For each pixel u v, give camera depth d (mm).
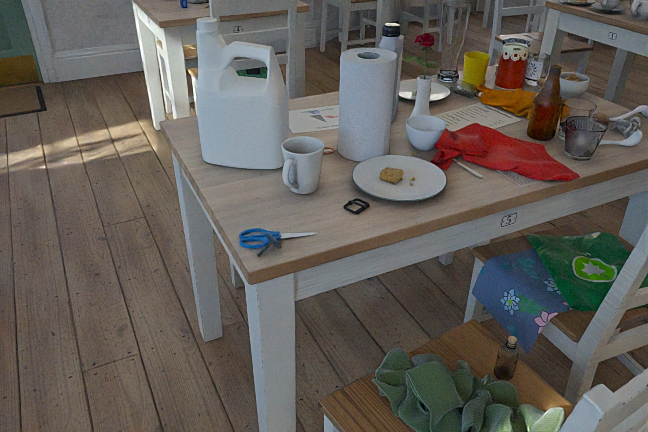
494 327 1883
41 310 1933
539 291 1336
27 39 3668
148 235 2319
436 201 1125
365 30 5084
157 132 3178
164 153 2956
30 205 2507
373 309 1953
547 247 1464
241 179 1194
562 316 1272
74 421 1557
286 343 1081
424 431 991
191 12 2451
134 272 2113
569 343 1254
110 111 3431
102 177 2731
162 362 1740
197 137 1369
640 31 2330
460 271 2135
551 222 2431
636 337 1264
